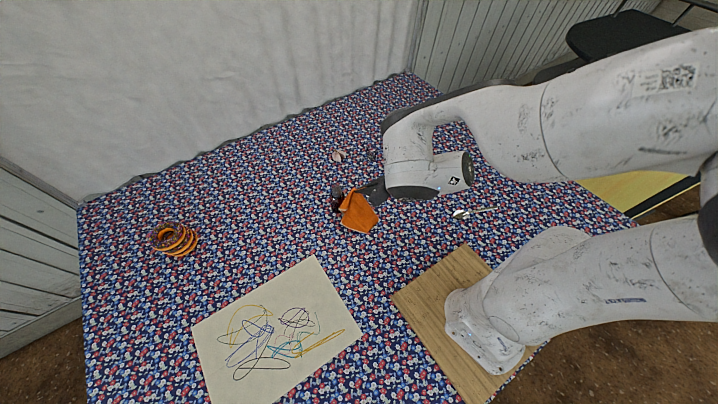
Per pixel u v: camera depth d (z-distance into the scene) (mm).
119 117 876
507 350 614
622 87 194
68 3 645
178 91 913
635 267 283
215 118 1080
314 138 1179
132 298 791
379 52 1308
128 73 802
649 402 1236
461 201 968
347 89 1347
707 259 232
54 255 1155
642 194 1158
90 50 733
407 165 452
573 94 220
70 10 655
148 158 1022
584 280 332
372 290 790
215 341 720
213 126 1096
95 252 881
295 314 756
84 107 813
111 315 765
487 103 303
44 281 1219
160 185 1041
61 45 691
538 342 383
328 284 803
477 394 628
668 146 189
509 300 397
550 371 1313
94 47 729
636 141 196
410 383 658
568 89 225
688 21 3149
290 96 1199
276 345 712
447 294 762
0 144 770
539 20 2005
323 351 701
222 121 1103
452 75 1880
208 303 779
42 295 1259
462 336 669
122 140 932
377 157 1104
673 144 186
